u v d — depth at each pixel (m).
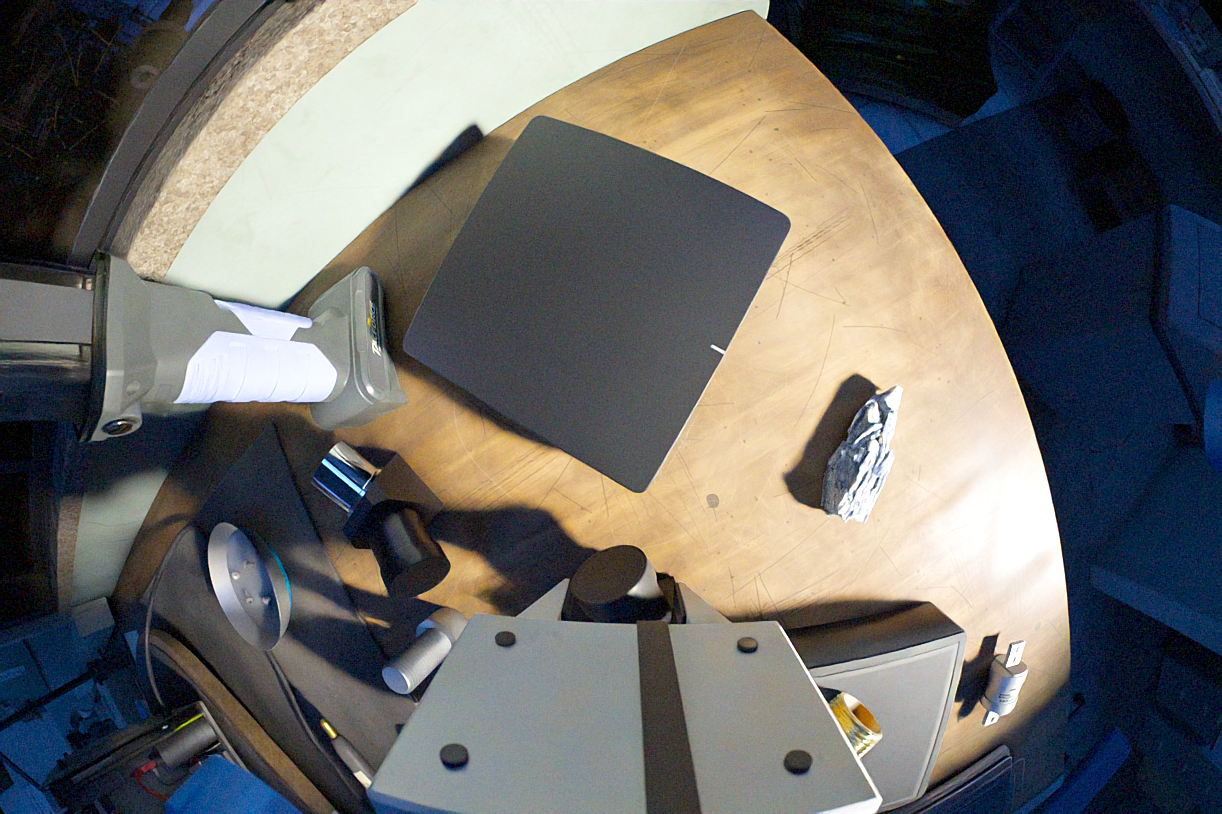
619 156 0.177
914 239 0.193
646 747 0.072
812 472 0.210
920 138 0.944
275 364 0.154
